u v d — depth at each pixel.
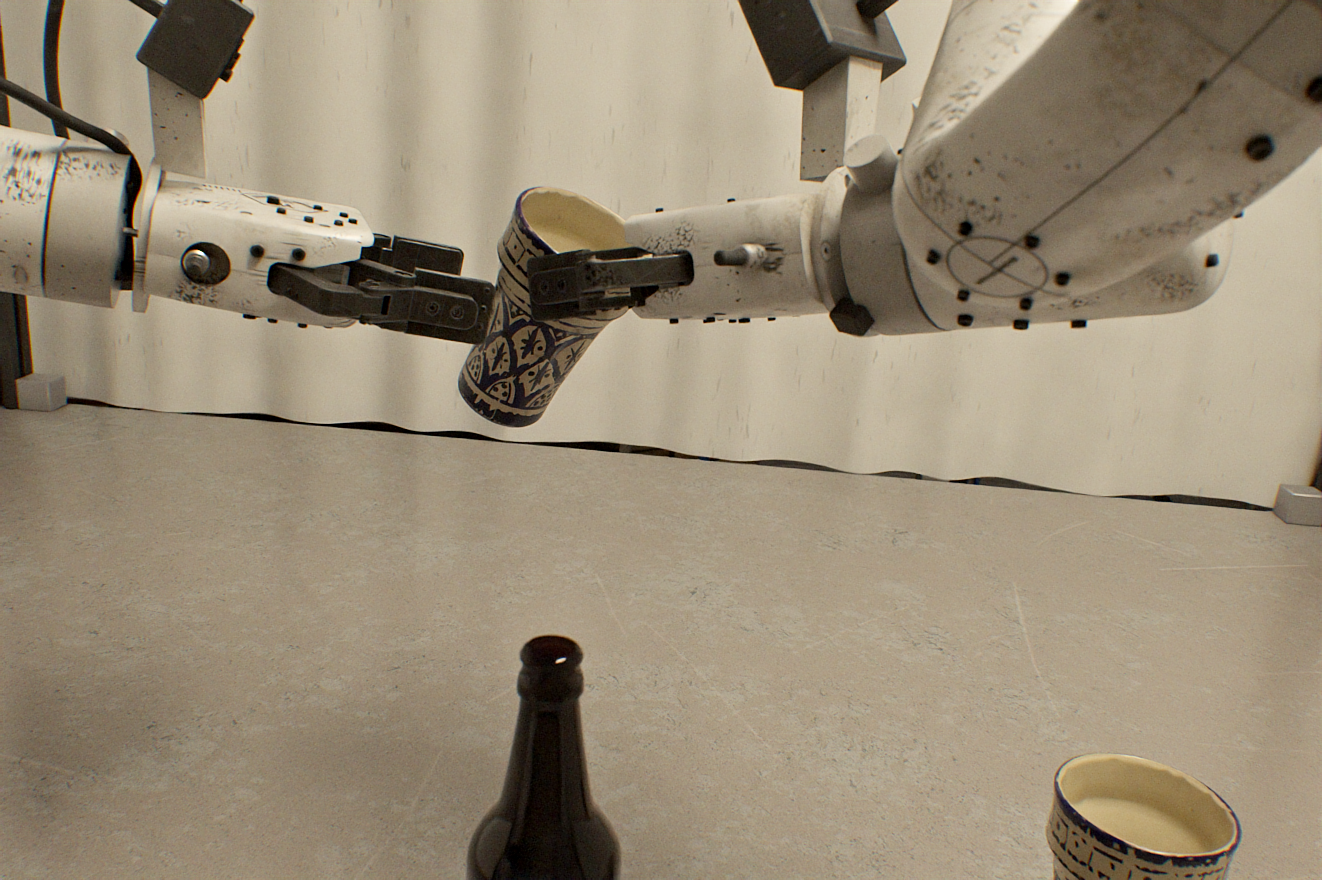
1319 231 1.237
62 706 0.737
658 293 0.502
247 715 0.743
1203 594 1.059
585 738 0.747
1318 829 0.711
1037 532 1.184
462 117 1.261
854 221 0.451
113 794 0.654
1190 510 1.292
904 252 0.440
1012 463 1.347
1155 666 0.910
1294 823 0.715
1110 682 0.878
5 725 0.712
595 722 0.766
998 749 0.772
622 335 1.333
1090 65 0.271
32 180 0.493
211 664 0.802
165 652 0.813
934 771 0.741
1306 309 1.260
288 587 0.928
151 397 1.355
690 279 0.493
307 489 1.144
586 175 1.265
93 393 1.380
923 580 1.040
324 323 0.537
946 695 0.838
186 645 0.825
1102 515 1.252
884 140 0.440
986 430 1.333
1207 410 1.314
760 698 0.814
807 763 0.738
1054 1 0.335
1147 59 0.264
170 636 0.836
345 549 1.009
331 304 0.498
